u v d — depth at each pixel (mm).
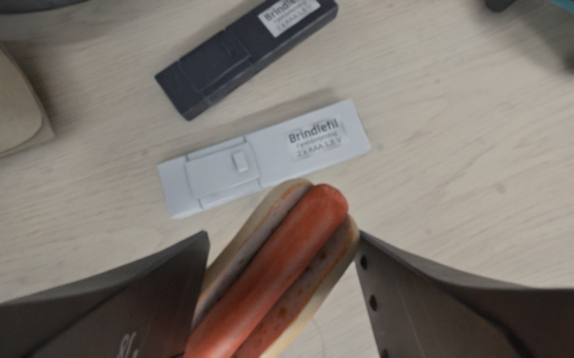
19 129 226
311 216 115
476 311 57
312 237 115
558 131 264
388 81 275
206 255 135
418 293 78
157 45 284
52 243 250
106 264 246
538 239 247
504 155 260
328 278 119
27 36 286
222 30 263
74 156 264
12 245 250
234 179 234
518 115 267
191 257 113
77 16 290
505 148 262
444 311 66
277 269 117
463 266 243
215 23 288
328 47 282
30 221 254
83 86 277
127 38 286
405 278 85
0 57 240
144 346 78
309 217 115
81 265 246
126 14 291
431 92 272
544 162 259
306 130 245
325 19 271
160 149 264
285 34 262
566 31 281
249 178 234
